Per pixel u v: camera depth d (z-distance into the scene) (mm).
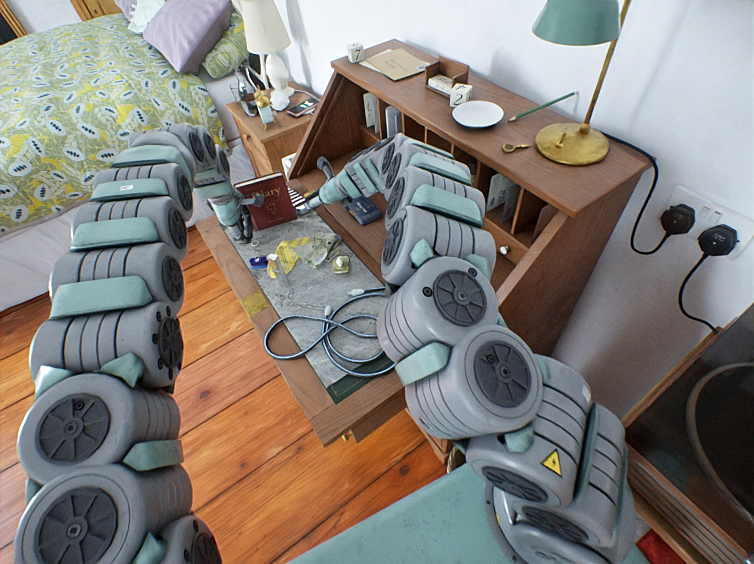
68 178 1753
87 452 321
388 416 823
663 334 940
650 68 691
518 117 833
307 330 868
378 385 778
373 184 831
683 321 879
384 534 531
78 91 1806
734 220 690
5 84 1875
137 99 1796
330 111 1161
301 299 924
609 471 383
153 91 1838
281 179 1000
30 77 1900
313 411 754
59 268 399
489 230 962
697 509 513
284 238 1060
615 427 408
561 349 1301
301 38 1769
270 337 868
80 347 364
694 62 635
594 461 381
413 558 512
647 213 825
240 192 985
